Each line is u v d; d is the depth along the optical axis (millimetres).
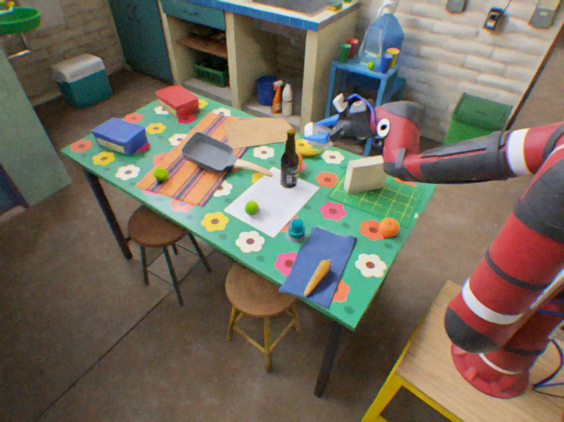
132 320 1740
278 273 1039
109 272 1940
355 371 1571
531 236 544
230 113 1681
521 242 559
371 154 2712
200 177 1342
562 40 4400
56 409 1460
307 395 1501
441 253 2039
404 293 1852
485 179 743
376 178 1258
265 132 1556
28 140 2119
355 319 937
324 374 1313
